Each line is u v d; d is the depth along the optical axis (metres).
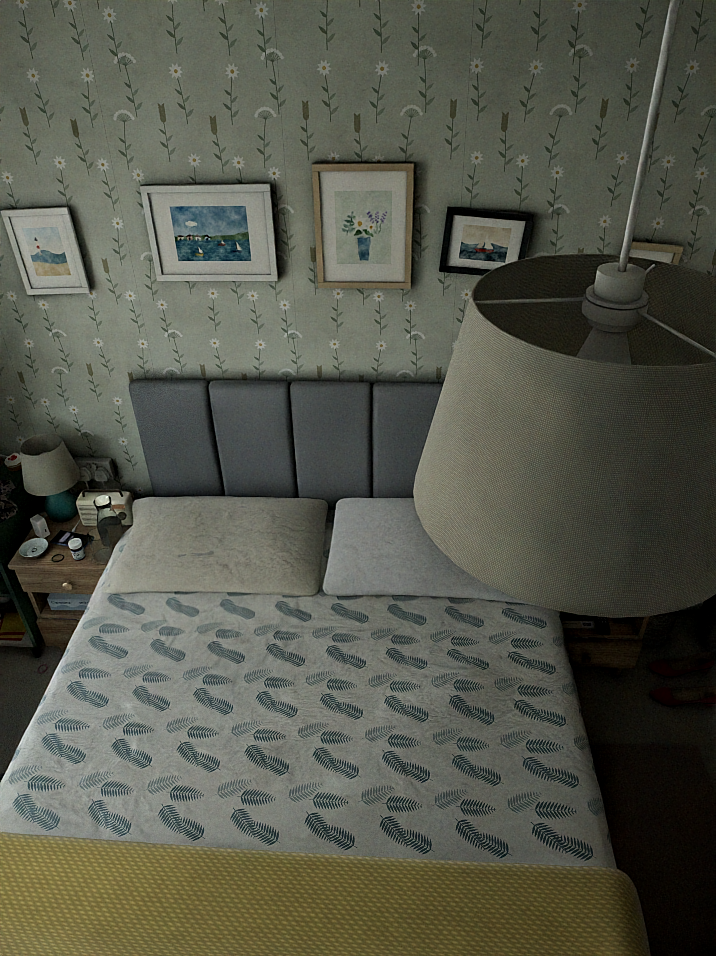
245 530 2.414
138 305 2.374
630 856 2.191
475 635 2.123
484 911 1.475
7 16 1.888
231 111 1.999
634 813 2.304
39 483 2.566
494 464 0.523
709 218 2.086
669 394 0.454
